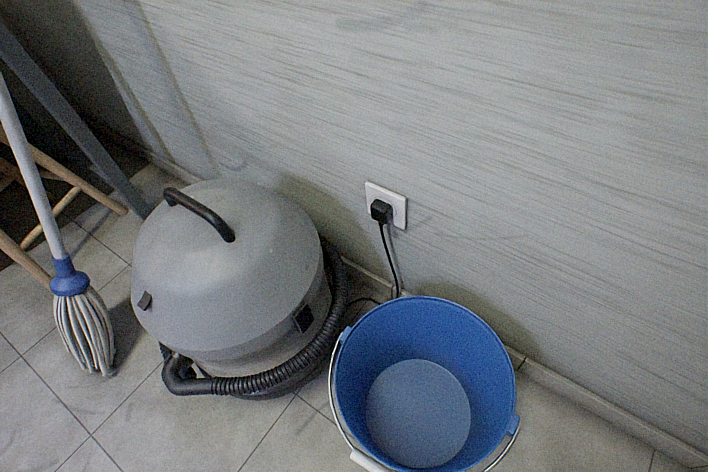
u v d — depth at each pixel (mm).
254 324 603
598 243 503
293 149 786
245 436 838
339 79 571
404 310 730
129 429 868
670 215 420
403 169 630
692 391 597
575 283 580
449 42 430
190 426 860
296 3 517
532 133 449
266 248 601
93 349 873
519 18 371
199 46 723
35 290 1122
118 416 887
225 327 591
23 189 1395
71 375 957
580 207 481
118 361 968
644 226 447
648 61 336
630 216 449
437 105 500
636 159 400
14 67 825
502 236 603
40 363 983
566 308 633
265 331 614
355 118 611
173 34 747
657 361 595
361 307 1000
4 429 894
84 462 836
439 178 595
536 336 744
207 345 600
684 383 595
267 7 553
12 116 632
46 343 1016
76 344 877
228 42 663
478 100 460
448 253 723
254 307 596
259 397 812
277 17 555
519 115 442
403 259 839
